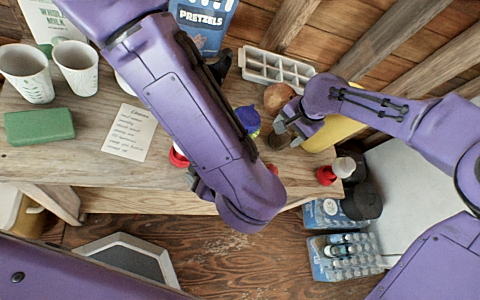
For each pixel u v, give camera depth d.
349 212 1.487
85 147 0.566
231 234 1.430
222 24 0.709
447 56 1.152
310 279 1.506
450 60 1.139
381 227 1.604
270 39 0.996
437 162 0.279
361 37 1.096
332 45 1.137
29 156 0.519
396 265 0.244
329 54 1.187
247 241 1.449
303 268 1.517
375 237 1.637
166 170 0.616
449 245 0.221
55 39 0.564
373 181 1.696
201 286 1.269
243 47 0.830
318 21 1.019
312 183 0.773
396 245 1.500
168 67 0.229
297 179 0.757
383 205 1.607
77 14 0.197
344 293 1.556
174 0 0.636
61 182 0.523
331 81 0.458
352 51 1.138
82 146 0.564
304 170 0.780
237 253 1.401
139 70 0.233
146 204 1.171
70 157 0.547
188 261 1.291
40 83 0.507
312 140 0.762
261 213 0.294
